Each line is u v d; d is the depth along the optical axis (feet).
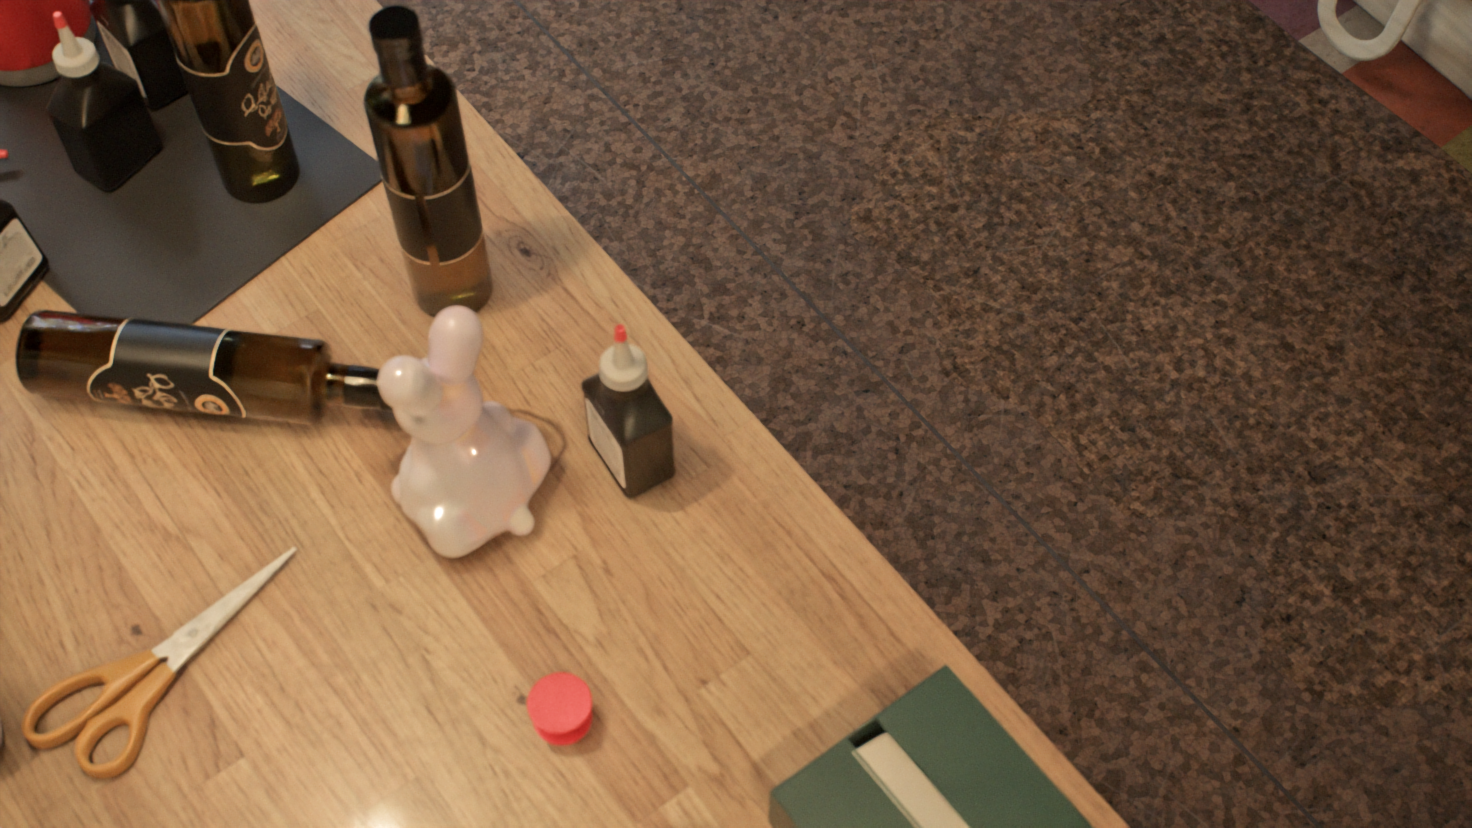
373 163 4.490
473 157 4.515
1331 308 8.017
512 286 4.285
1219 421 7.676
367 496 3.956
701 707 3.672
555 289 4.280
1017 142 8.575
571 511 3.934
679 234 8.260
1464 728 6.884
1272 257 8.180
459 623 3.780
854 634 3.765
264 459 4.010
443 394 3.593
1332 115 8.673
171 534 3.901
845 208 8.348
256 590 3.806
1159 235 8.252
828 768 3.424
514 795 3.565
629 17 9.055
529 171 4.489
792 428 7.659
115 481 3.977
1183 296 8.053
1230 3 9.110
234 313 4.239
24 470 3.994
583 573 3.847
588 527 3.911
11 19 4.438
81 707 3.672
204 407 3.975
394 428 4.056
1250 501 7.453
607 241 8.237
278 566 3.835
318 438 4.041
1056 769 3.596
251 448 4.026
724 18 9.051
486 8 9.092
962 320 7.980
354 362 4.159
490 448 3.740
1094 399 7.741
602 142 8.580
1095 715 6.914
